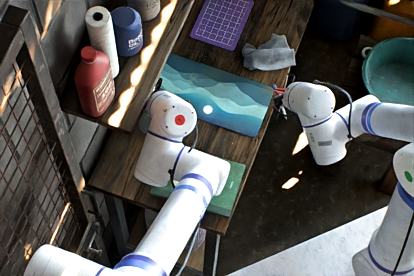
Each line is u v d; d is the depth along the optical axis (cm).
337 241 254.4
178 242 177.8
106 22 186.7
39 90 152.3
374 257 217.9
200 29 277.2
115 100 207.0
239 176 254.2
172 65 271.4
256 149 259.8
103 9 188.1
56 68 196.3
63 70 201.9
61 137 173.0
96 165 256.9
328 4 354.5
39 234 231.0
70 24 195.1
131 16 202.3
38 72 146.6
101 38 190.8
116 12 202.7
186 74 270.0
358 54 300.4
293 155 352.2
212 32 276.8
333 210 342.2
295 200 343.8
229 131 262.3
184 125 199.5
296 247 253.4
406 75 296.5
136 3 209.3
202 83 268.7
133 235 314.9
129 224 338.6
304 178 347.9
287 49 271.4
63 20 189.5
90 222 225.2
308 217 340.8
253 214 341.0
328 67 370.1
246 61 271.3
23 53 140.2
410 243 202.4
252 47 273.7
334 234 255.3
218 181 200.9
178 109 197.6
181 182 195.3
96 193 278.8
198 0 282.5
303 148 353.4
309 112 218.7
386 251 212.0
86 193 203.4
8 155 185.6
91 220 225.6
